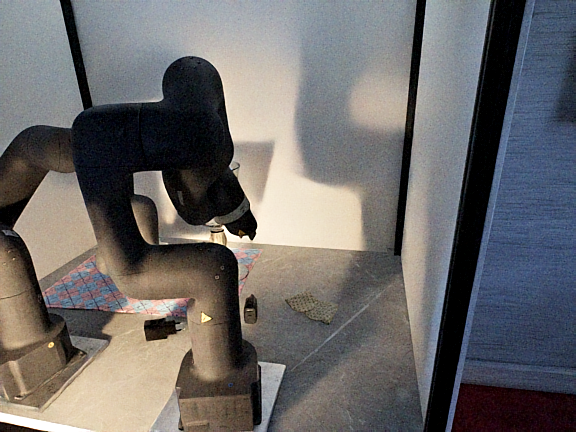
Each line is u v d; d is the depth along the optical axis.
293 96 1.044
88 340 0.787
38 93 1.015
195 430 0.562
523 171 1.373
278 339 0.791
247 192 1.183
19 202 0.722
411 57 0.947
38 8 1.001
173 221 1.283
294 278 1.025
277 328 0.825
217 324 0.546
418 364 0.674
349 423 0.597
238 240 1.256
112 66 1.124
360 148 1.058
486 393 1.686
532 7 0.278
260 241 1.239
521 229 1.452
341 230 1.163
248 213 0.719
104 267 0.756
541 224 1.432
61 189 1.110
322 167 1.101
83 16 1.087
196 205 0.601
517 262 1.504
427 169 0.706
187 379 0.578
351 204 1.124
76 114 1.149
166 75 0.463
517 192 1.404
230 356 0.575
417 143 0.885
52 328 0.702
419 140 0.851
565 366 1.642
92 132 0.408
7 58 0.925
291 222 1.189
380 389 0.659
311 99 1.037
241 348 0.598
